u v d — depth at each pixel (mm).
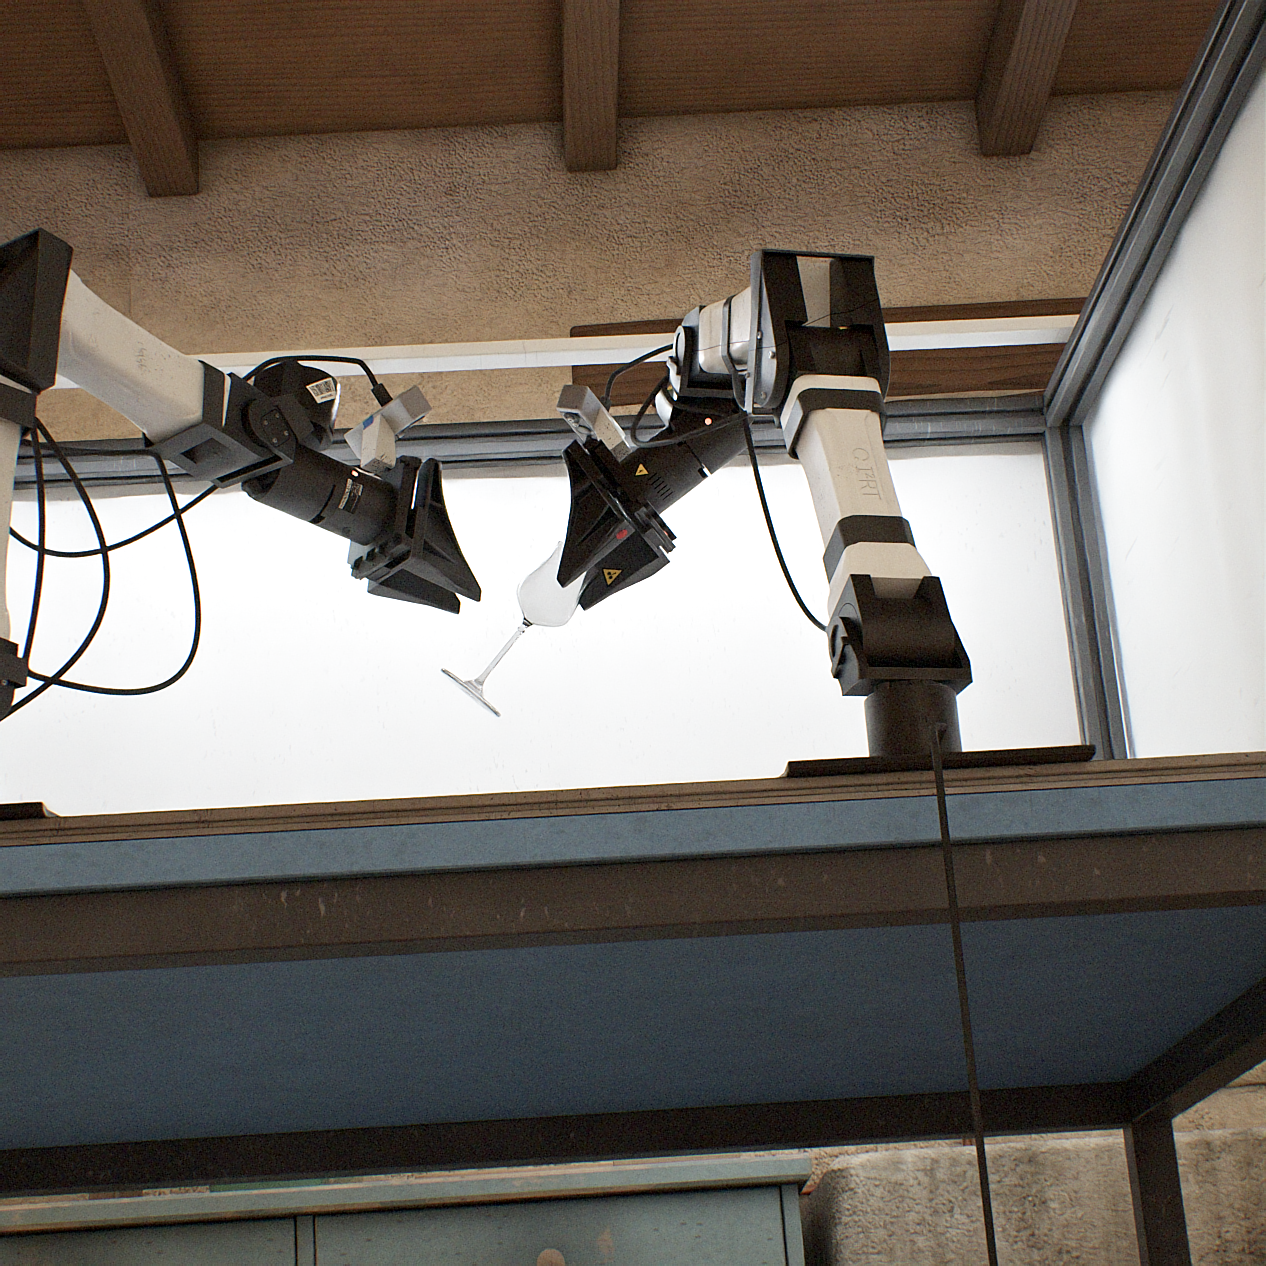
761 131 4059
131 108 3750
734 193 4020
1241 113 2230
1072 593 2783
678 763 2748
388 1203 2905
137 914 1569
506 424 2831
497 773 2741
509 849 1580
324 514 2069
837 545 1789
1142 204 2421
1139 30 3917
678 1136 2557
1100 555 2841
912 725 1683
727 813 1592
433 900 1578
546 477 2863
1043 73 3813
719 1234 2926
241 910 1572
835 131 4060
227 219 3995
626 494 2178
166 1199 2902
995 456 2888
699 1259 2916
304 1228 2927
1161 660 2589
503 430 2828
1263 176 2182
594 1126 2558
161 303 3949
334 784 2736
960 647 1736
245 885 1577
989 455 2888
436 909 1576
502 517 2844
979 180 4032
